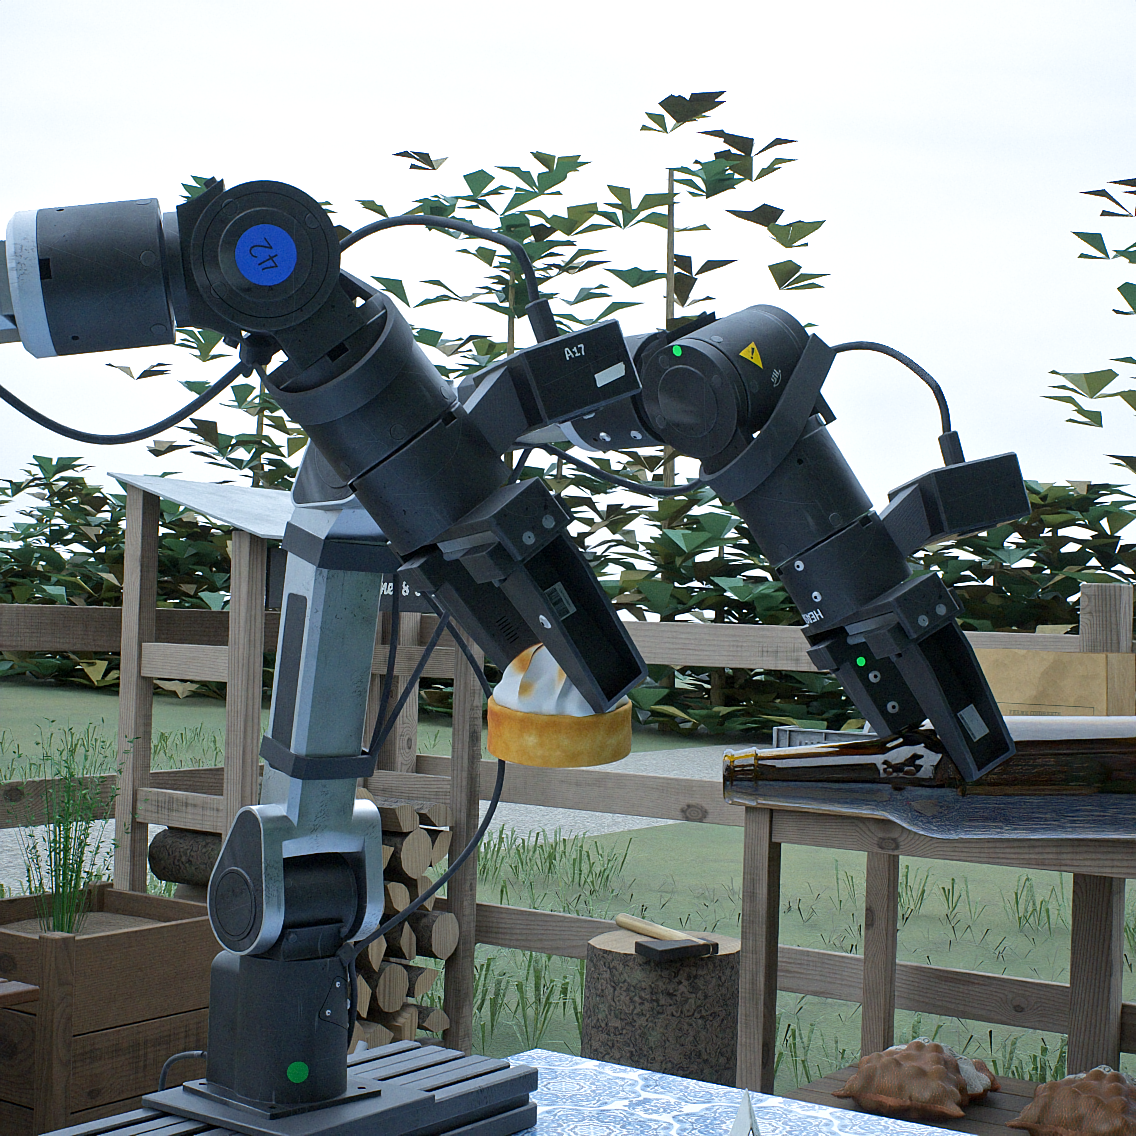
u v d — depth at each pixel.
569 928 4.126
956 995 3.596
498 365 0.746
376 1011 4.023
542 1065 1.395
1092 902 3.369
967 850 2.907
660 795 4.005
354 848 1.119
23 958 3.030
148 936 3.156
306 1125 1.048
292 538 1.088
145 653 3.702
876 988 3.522
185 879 3.737
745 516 0.876
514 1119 1.204
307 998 1.084
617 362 0.734
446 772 4.345
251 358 0.741
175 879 3.759
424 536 0.717
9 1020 3.044
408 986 4.004
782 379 0.869
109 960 3.082
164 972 3.188
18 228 0.683
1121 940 3.395
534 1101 1.289
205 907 3.410
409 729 4.372
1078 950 3.380
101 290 0.683
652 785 4.018
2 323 0.685
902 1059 3.149
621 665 0.727
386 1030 3.910
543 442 0.999
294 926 1.084
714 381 0.848
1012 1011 3.530
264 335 0.744
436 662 4.200
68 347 0.698
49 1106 2.970
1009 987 3.535
